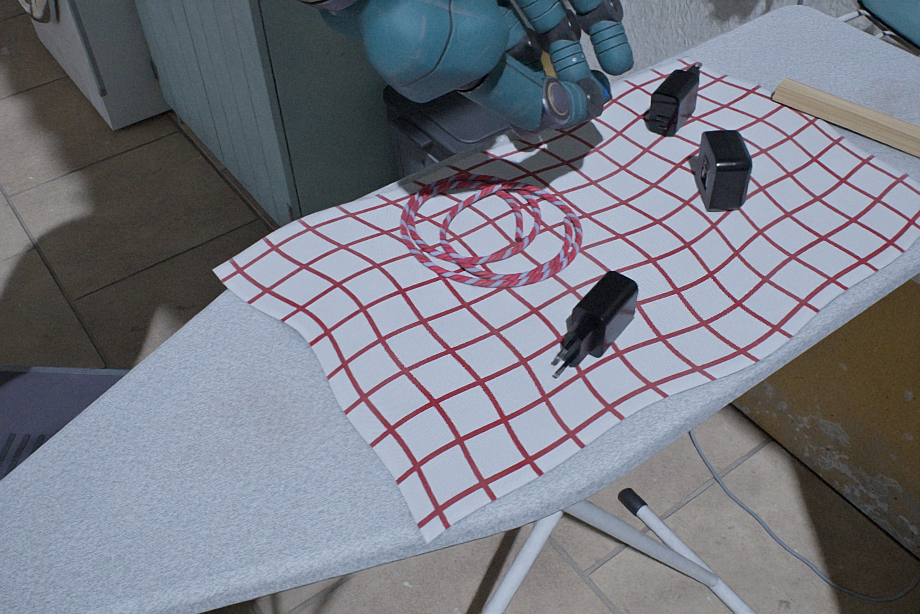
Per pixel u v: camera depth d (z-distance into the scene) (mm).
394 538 558
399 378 642
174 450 605
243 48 1672
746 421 1685
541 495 576
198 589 537
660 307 684
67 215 2156
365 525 562
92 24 2178
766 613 1426
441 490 576
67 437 615
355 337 670
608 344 645
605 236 742
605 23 664
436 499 572
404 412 620
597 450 596
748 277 704
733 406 1726
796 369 1525
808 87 856
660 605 1439
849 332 1390
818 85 890
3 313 1933
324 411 625
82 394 1404
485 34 545
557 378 638
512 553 1509
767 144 823
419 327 676
